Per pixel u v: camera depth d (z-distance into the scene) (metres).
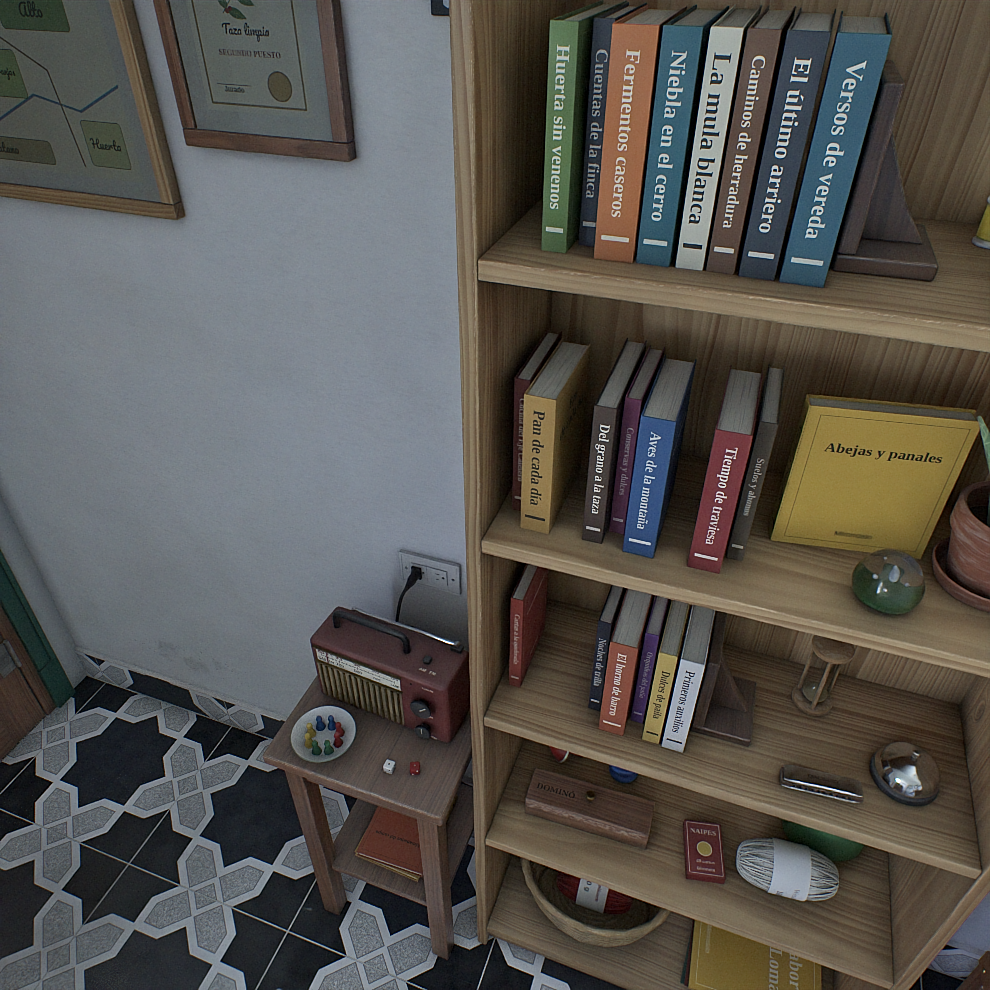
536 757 1.446
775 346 0.919
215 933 1.595
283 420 1.299
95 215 1.185
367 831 1.547
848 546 0.889
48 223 1.228
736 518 0.846
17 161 1.157
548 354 0.892
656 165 0.639
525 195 0.794
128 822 1.789
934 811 0.997
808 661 1.104
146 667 1.997
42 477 1.655
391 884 1.491
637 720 1.104
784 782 1.016
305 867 1.704
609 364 1.010
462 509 1.272
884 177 0.661
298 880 1.681
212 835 1.763
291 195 1.045
